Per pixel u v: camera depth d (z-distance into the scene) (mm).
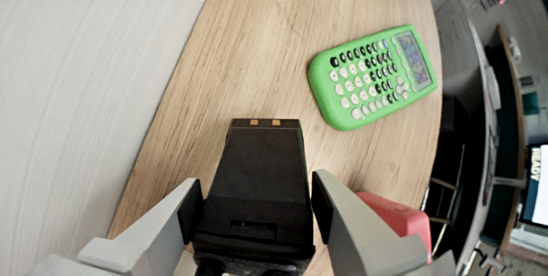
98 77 132
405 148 162
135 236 73
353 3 180
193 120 228
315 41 195
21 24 69
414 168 157
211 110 224
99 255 60
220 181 108
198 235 92
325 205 70
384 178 170
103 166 186
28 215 116
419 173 153
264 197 92
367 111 161
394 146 168
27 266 127
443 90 586
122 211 247
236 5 219
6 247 103
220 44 223
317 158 194
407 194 158
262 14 211
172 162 233
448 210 565
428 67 132
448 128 523
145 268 61
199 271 87
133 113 198
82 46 107
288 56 204
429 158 148
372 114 160
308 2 196
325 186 76
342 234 54
